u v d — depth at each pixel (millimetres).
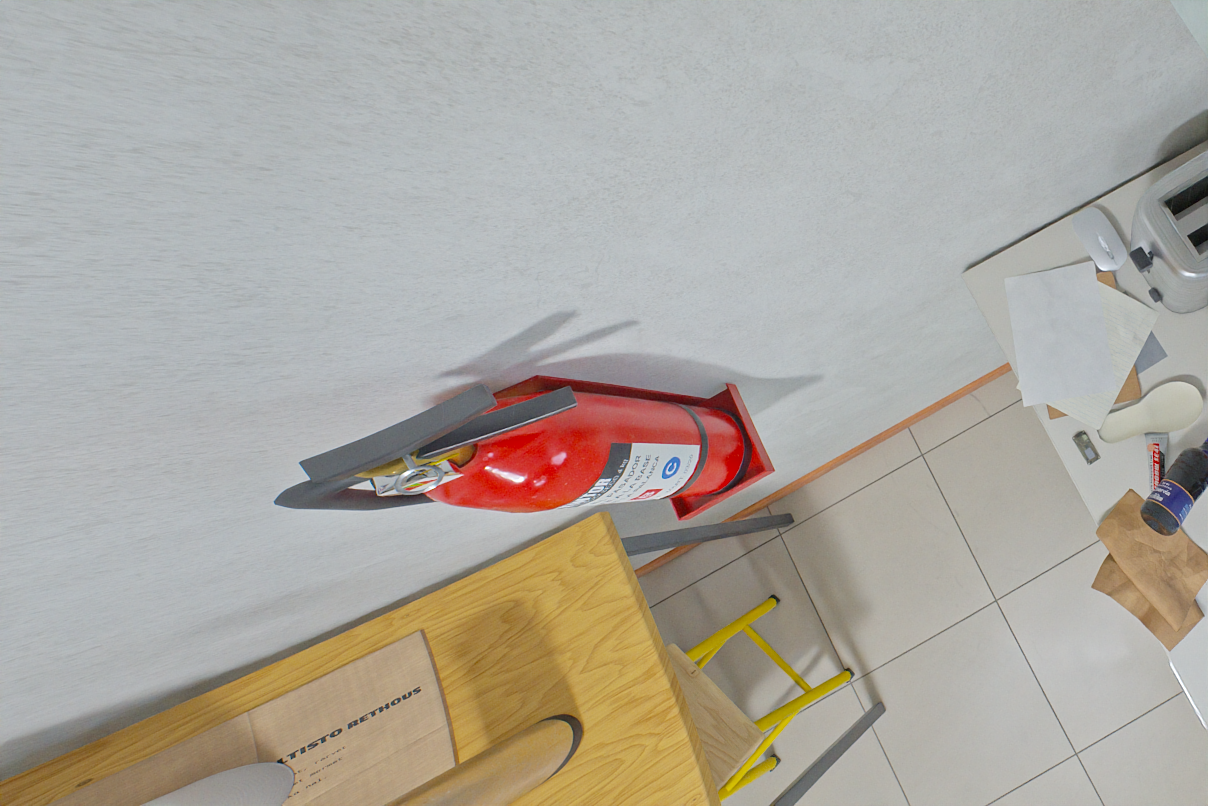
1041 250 1122
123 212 494
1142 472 1060
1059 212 1132
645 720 1154
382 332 623
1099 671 1859
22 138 455
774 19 502
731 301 840
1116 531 1022
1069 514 1929
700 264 734
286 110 451
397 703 1170
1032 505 1935
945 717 1846
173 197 488
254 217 506
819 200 746
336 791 1157
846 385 1374
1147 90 909
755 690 1864
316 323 596
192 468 724
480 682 1173
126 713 1202
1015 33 664
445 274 583
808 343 1084
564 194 551
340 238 530
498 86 458
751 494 1775
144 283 538
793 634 1887
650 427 826
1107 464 1063
